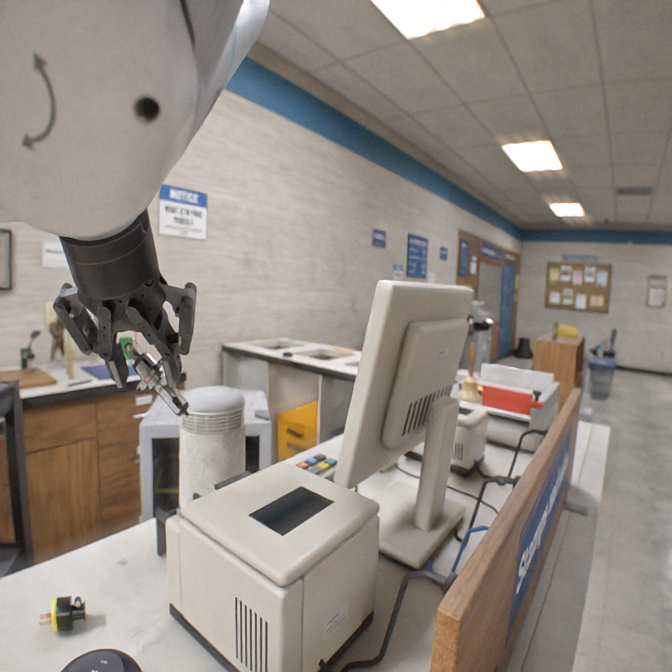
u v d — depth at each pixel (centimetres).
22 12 10.0
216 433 71.2
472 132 447.5
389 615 56.3
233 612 43.3
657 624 177.4
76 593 54.5
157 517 63.6
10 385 95.9
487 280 793.2
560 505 79.1
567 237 940.8
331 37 285.5
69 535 162.0
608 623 182.5
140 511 188.9
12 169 12.8
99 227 14.4
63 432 158.3
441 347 70.9
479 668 33.5
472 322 546.7
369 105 398.5
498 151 501.6
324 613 44.4
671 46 235.5
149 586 58.1
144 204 14.3
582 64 283.1
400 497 84.3
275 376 269.1
